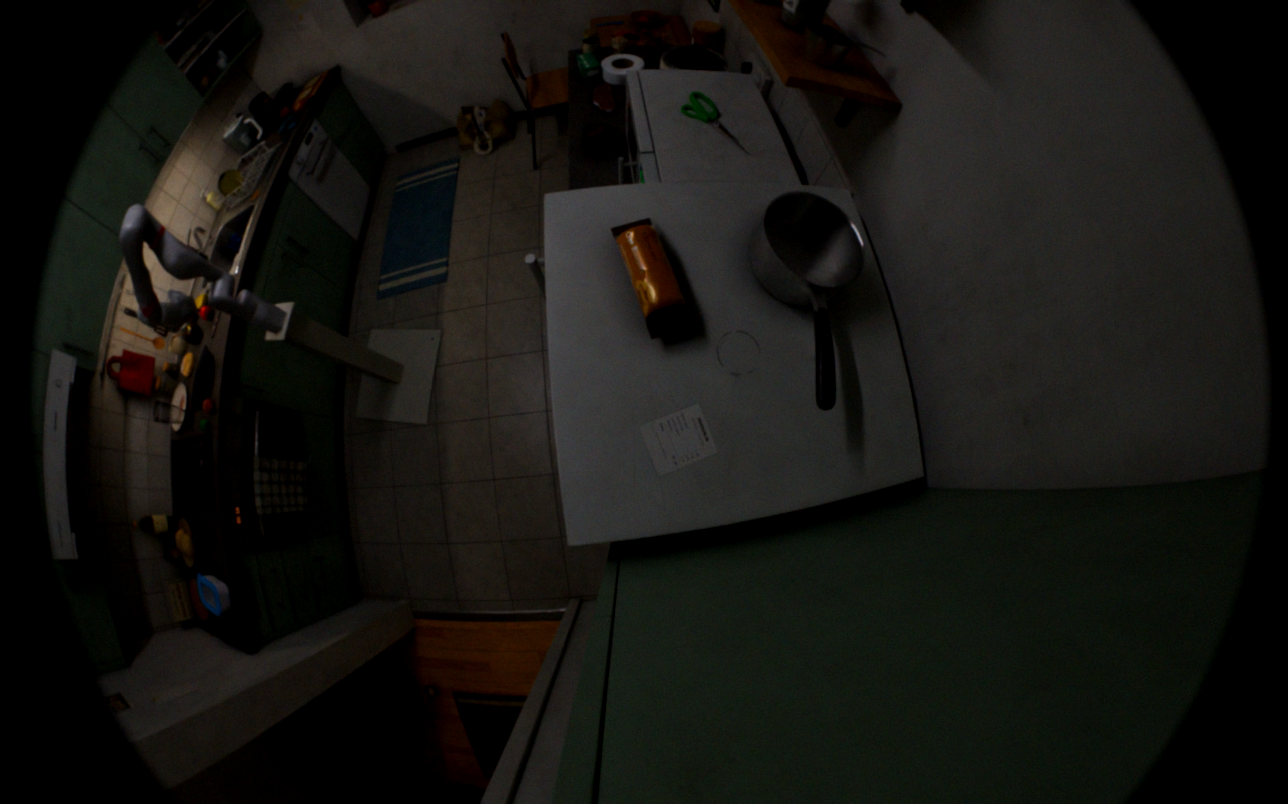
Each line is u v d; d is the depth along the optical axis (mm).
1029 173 247
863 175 595
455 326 1776
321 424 1422
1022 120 220
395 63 1273
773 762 100
